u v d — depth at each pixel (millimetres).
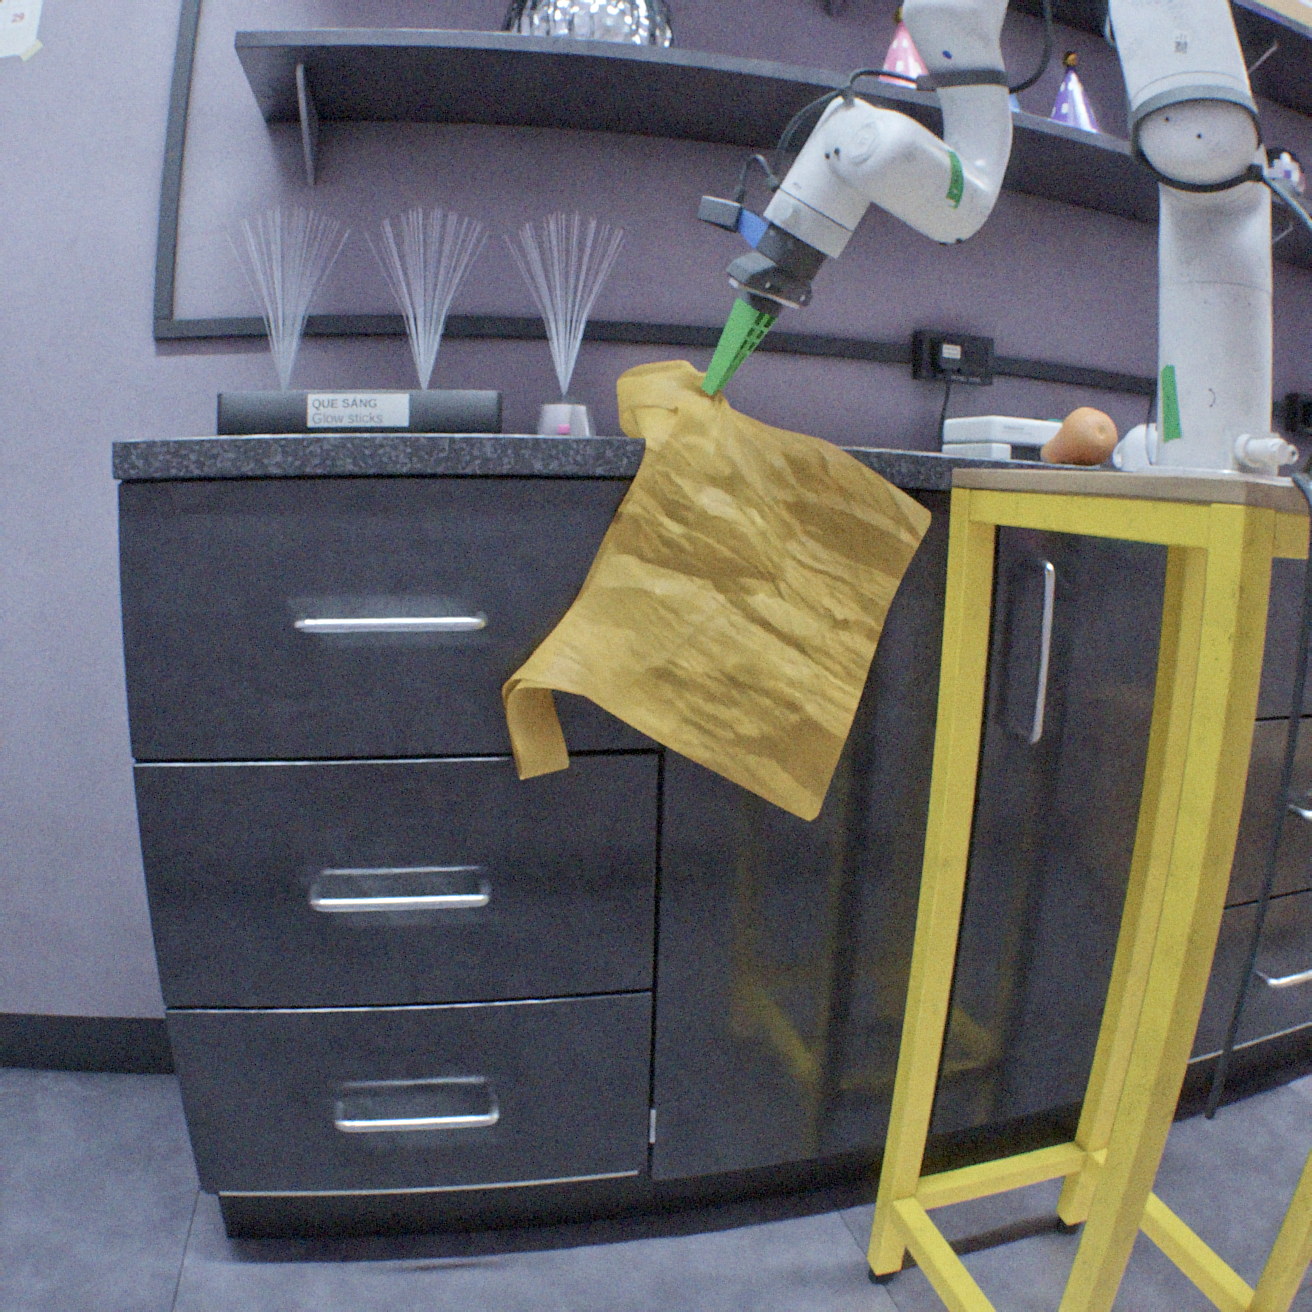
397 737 906
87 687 1242
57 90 1080
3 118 1068
